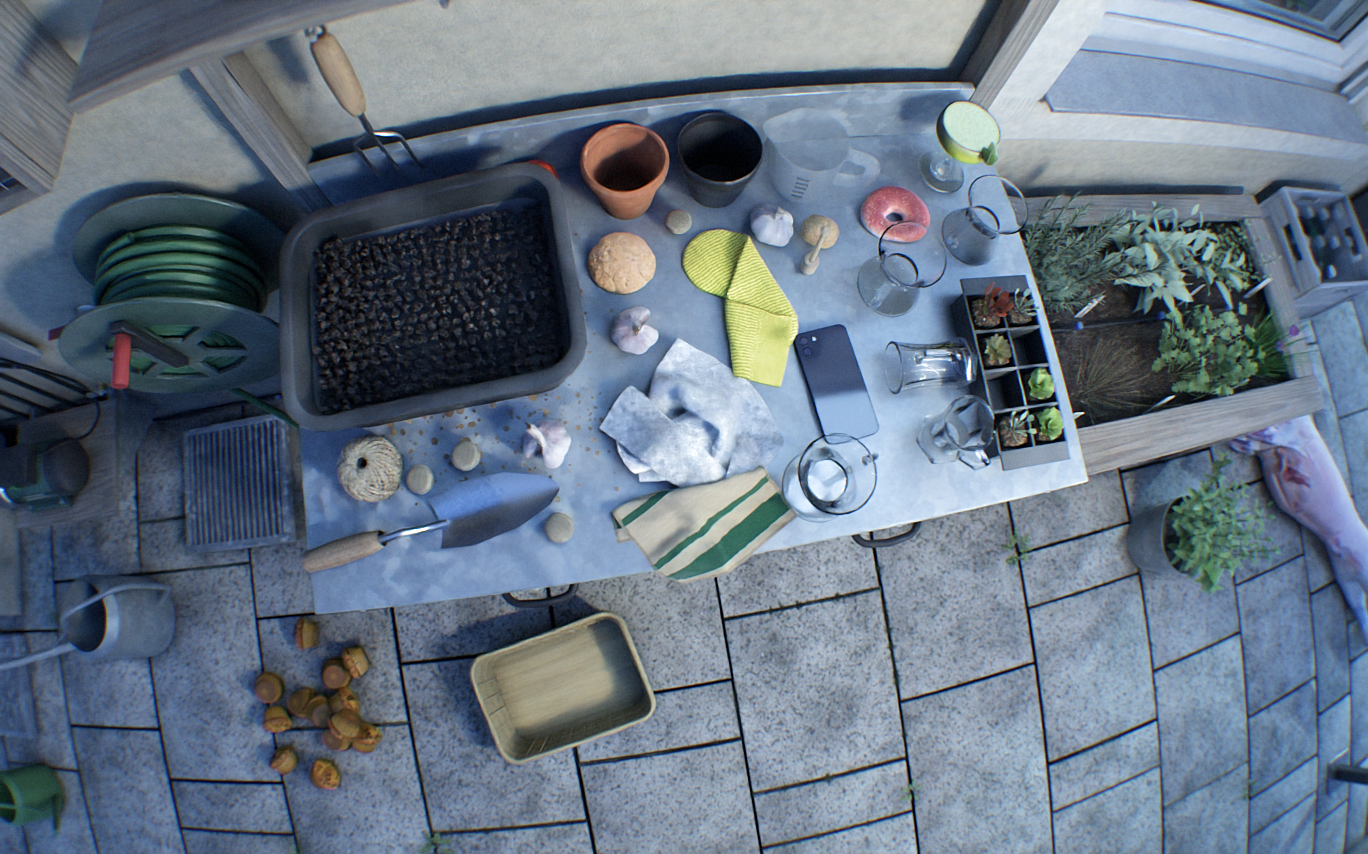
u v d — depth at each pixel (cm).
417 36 71.0
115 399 139.3
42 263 87.8
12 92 44.8
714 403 83.0
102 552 163.9
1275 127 100.9
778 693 163.5
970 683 165.6
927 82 87.3
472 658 163.5
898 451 87.1
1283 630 167.9
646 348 86.7
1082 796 157.5
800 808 157.1
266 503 166.0
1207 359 117.7
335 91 62.7
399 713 159.3
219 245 85.1
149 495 168.4
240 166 84.3
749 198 94.2
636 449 82.8
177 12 42.0
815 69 89.4
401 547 82.7
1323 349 190.7
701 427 83.3
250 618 162.7
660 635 165.9
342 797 153.4
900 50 86.5
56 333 101.7
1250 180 131.8
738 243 92.0
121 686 155.6
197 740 154.1
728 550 83.6
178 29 41.6
